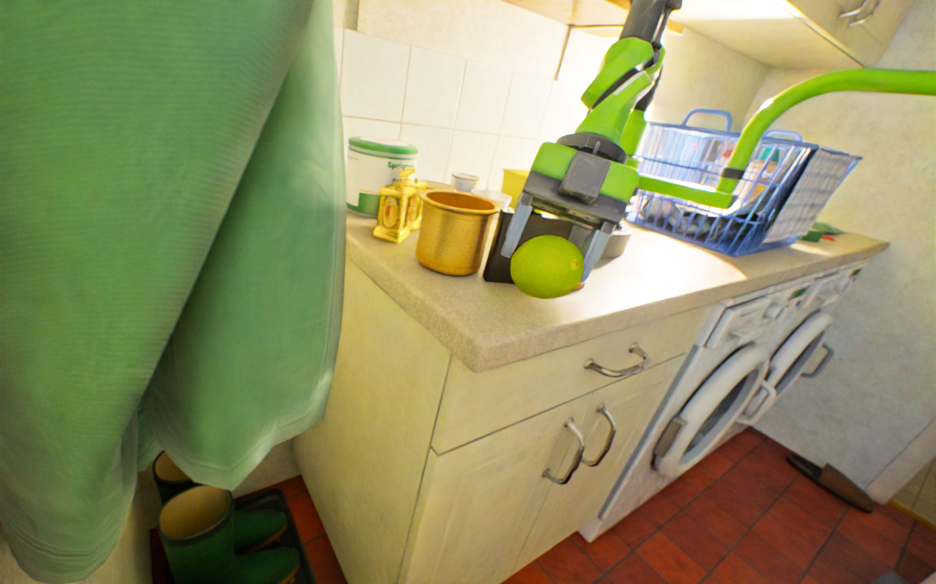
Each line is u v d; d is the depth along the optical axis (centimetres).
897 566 129.8
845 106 148.5
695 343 88.8
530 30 97.5
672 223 100.2
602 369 60.3
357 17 76.1
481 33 91.2
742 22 112.1
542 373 55.7
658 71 61.3
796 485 155.6
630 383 76.5
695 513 136.8
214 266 19.1
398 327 54.9
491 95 99.1
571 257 35.9
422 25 83.5
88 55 12.4
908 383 144.3
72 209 13.7
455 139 99.5
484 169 108.8
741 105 166.6
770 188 86.2
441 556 66.0
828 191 97.9
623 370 60.7
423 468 54.3
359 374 68.2
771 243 100.2
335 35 75.1
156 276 15.4
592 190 35.3
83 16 12.1
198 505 82.1
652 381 82.9
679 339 79.7
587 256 38.1
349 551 84.5
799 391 169.6
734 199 63.1
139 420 29.6
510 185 98.4
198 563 75.9
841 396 159.2
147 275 15.2
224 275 19.6
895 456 149.2
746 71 156.7
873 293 148.6
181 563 74.5
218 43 14.0
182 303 16.5
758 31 117.9
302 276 23.3
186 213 15.3
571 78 111.4
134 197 14.2
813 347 151.4
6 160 12.9
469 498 61.6
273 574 94.4
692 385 97.1
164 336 16.5
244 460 23.7
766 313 99.5
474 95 96.6
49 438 16.6
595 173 35.3
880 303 147.5
